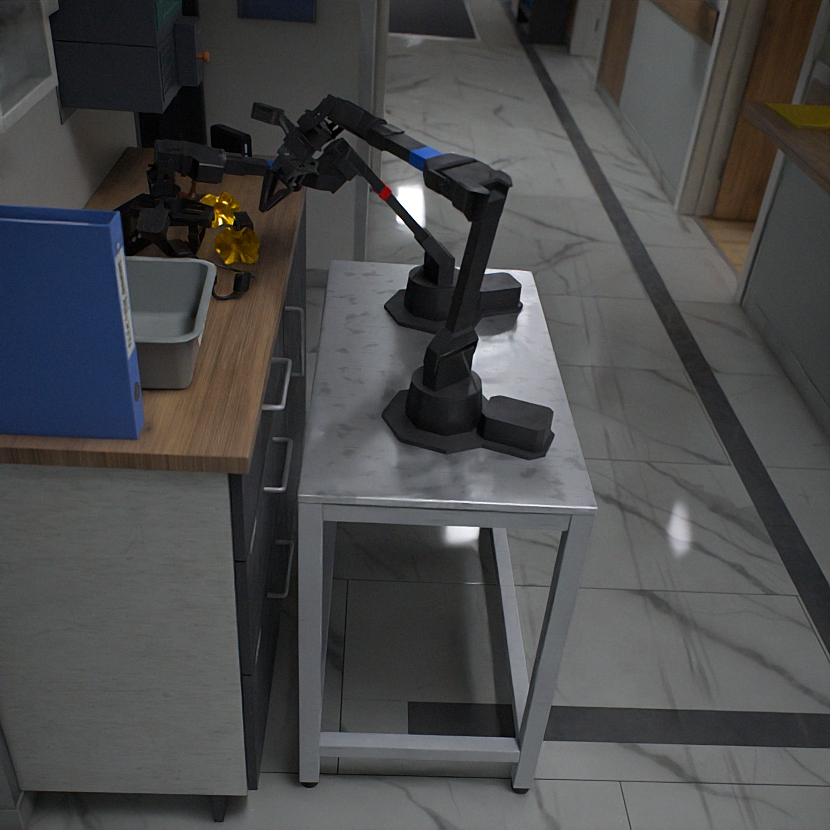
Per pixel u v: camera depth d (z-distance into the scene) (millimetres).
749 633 2388
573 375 3396
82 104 1844
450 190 1399
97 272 1183
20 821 1781
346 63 3335
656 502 2811
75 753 1721
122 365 1263
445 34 7950
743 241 4576
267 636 1870
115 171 2206
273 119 1576
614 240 4472
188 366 1429
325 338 1897
